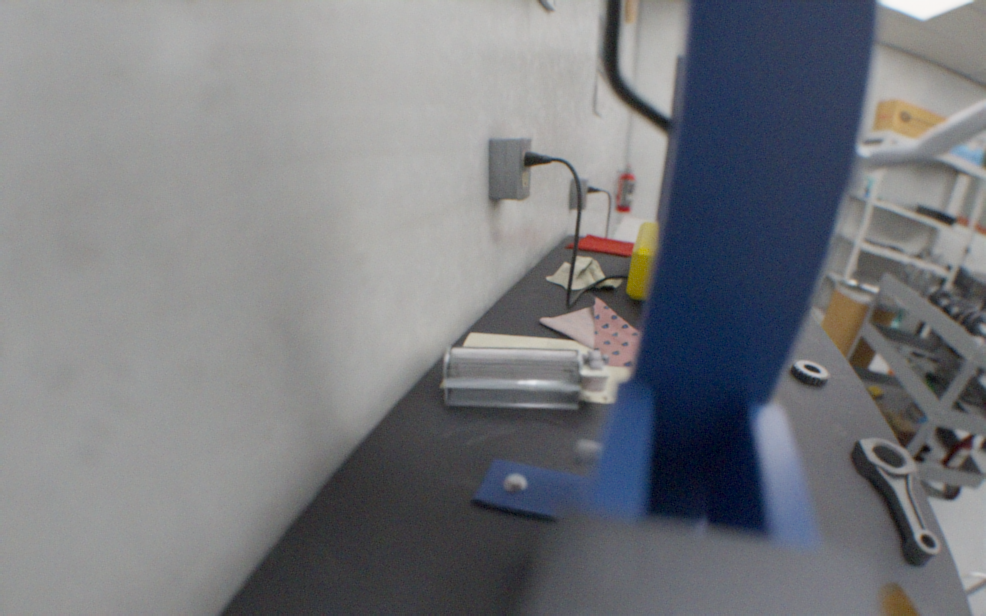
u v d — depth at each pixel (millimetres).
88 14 63
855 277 2635
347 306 371
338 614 280
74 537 153
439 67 361
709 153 158
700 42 122
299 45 193
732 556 129
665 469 298
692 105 145
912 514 341
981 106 118
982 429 1132
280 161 236
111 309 160
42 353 127
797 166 148
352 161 307
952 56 1180
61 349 137
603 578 123
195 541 246
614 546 133
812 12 94
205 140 173
